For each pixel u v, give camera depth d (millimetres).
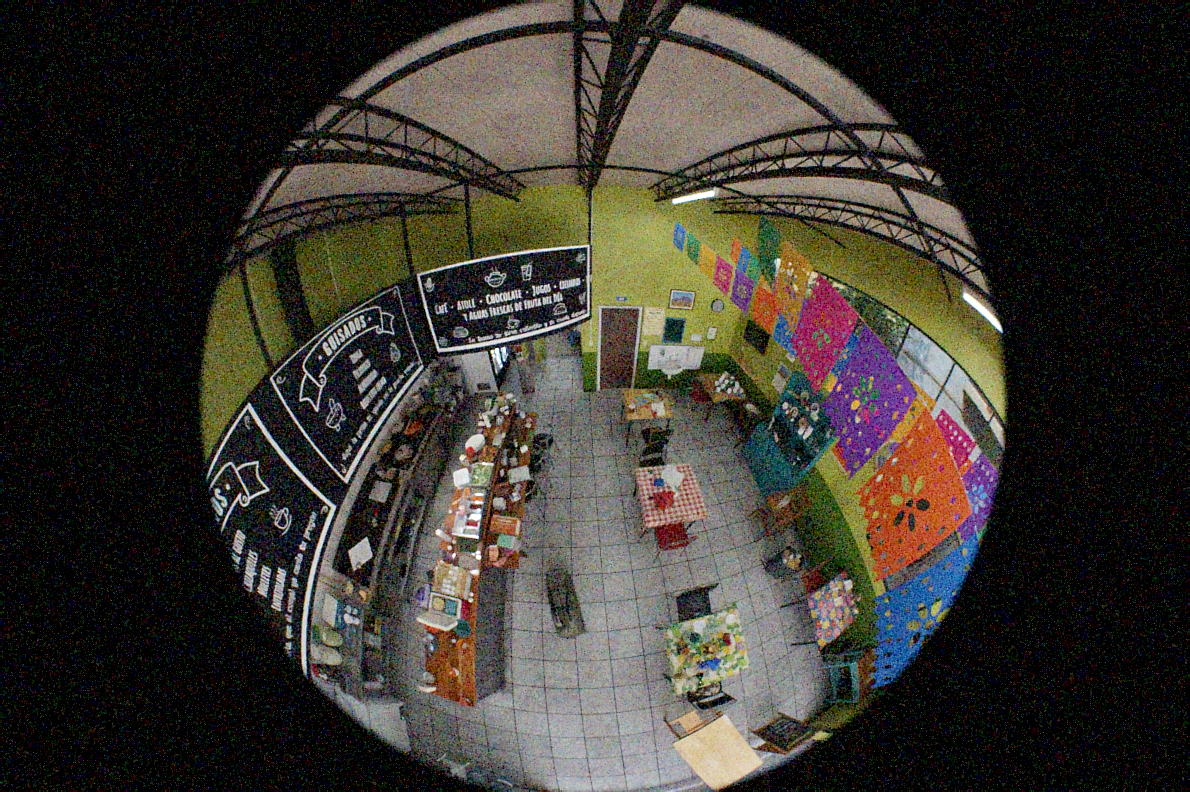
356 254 1749
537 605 2210
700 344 4964
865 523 1493
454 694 669
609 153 1484
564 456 4127
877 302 1393
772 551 2610
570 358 6761
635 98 553
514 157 1389
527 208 2994
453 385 5079
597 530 3103
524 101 527
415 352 1917
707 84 317
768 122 439
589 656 1722
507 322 2289
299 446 580
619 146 1298
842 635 974
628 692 1317
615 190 2925
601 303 4254
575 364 6508
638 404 4096
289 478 456
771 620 1776
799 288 778
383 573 1572
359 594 1106
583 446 4318
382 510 2038
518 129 854
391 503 2181
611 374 5412
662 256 3724
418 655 1209
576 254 2334
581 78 362
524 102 537
